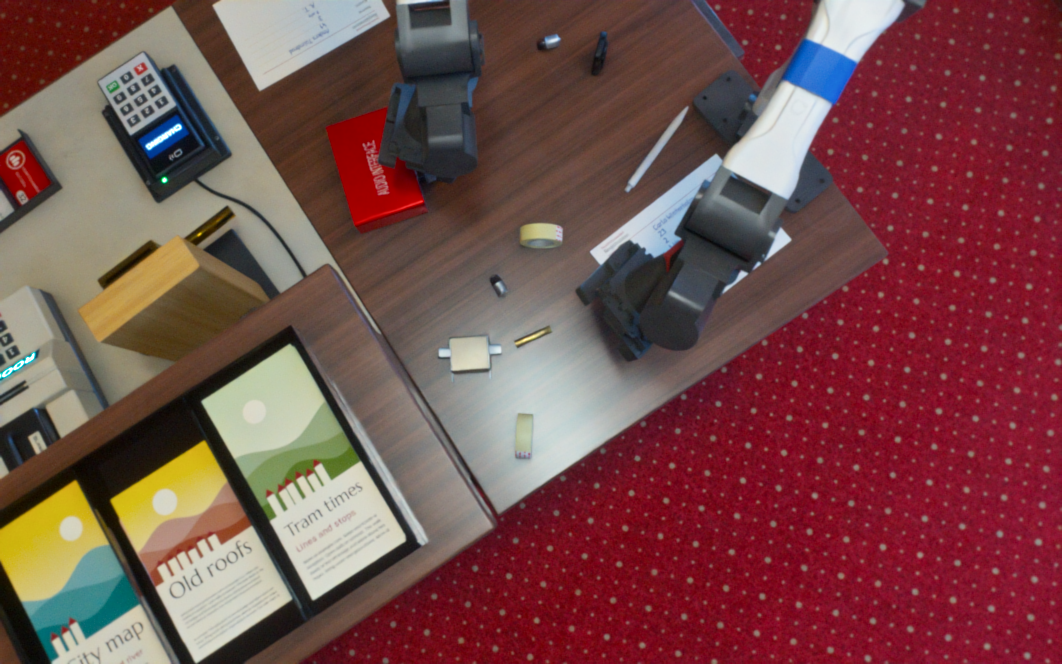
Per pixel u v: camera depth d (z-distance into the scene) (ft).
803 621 5.840
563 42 3.983
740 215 2.587
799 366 6.101
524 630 5.982
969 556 5.815
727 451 6.052
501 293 3.773
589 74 3.948
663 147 3.866
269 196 3.988
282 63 4.083
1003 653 5.706
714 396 6.118
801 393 6.071
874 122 6.325
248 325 2.812
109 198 4.052
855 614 5.819
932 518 5.871
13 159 4.102
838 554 5.887
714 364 3.699
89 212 4.050
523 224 3.866
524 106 3.951
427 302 3.848
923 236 6.168
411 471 2.694
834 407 6.038
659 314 2.678
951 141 6.256
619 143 3.886
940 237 6.157
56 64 6.956
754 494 5.993
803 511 5.949
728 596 5.905
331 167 3.985
